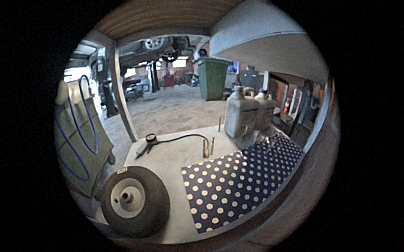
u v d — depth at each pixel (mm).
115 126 1142
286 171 227
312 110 658
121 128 1073
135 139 453
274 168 263
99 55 788
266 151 332
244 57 304
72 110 126
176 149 421
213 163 340
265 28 73
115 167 491
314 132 199
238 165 318
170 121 1197
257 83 1803
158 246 86
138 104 2354
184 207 191
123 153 645
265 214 145
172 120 1222
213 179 277
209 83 1794
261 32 90
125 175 200
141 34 206
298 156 264
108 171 436
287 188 212
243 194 209
